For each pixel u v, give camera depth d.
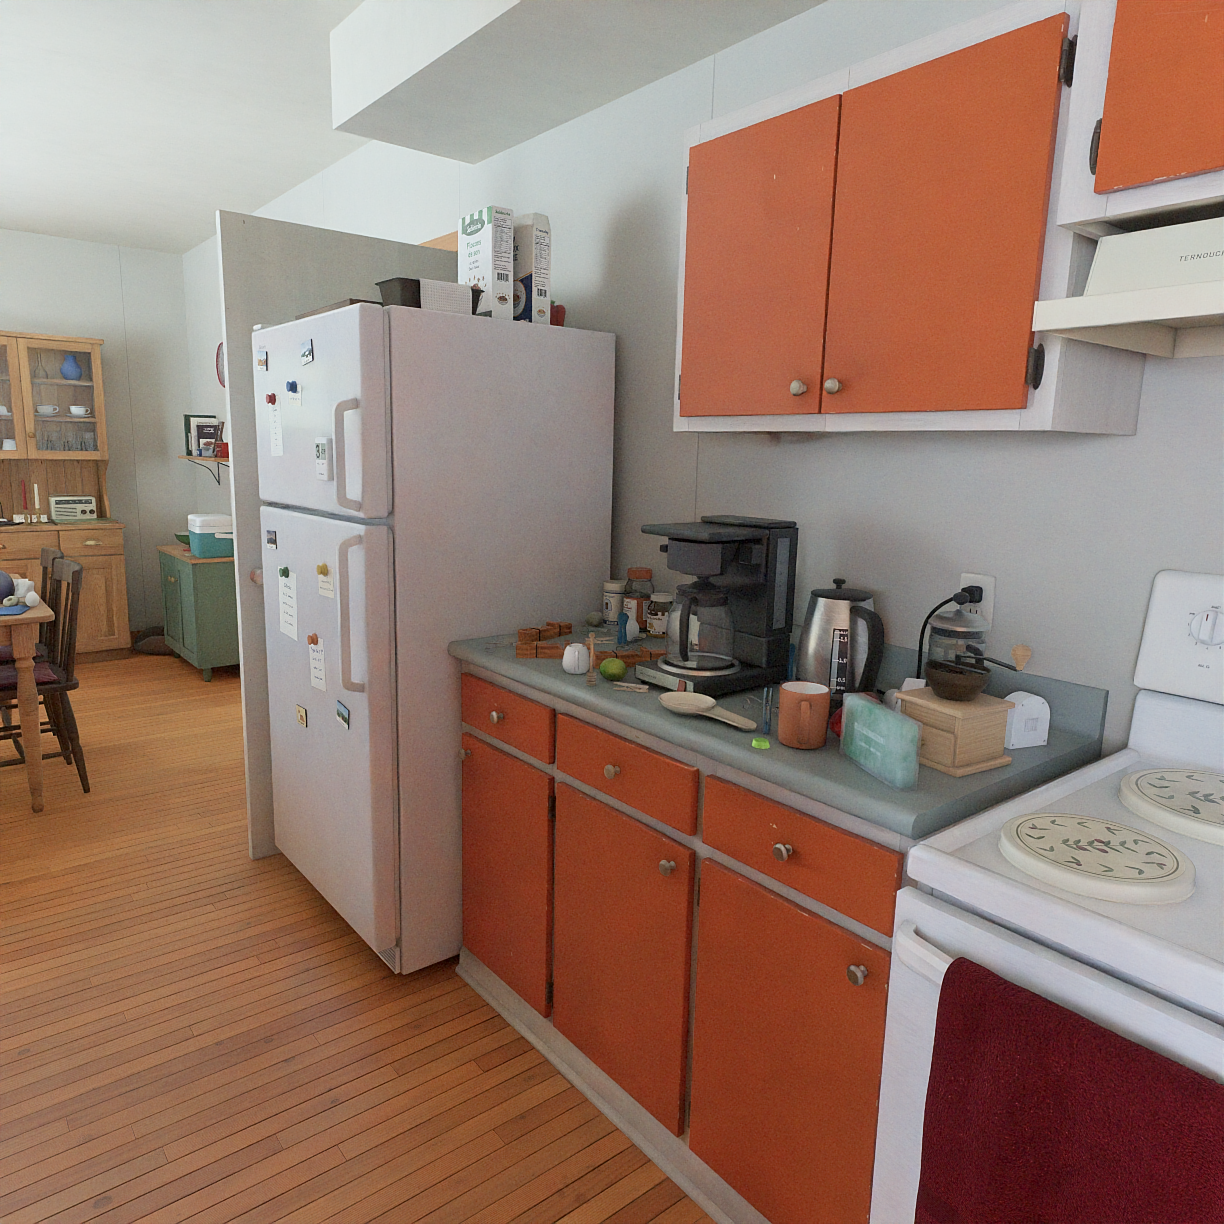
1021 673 1.638
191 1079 1.933
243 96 3.110
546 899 1.965
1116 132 1.069
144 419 5.803
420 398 2.062
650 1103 1.733
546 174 2.651
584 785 1.842
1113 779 1.329
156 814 3.284
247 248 2.623
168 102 3.186
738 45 2.038
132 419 5.760
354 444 2.029
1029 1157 0.901
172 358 5.852
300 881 2.806
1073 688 1.562
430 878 2.281
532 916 2.017
